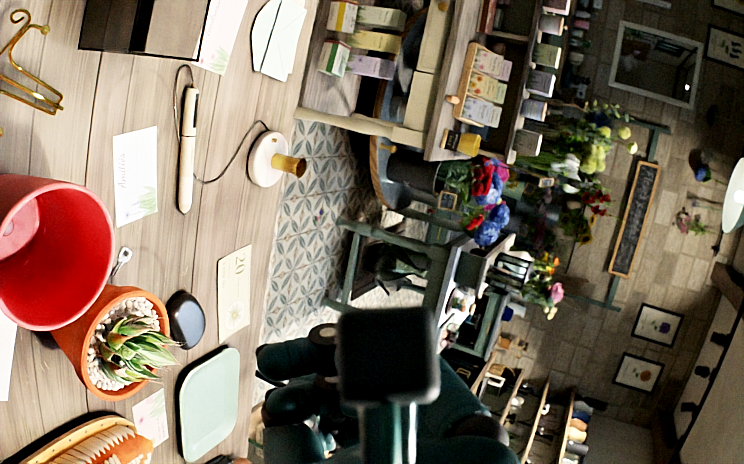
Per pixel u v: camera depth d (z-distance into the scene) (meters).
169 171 0.510
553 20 1.878
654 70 4.502
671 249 4.694
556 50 1.898
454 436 0.146
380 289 4.076
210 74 0.522
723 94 4.256
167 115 0.484
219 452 0.741
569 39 4.588
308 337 0.201
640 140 4.685
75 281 0.347
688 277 4.651
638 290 4.882
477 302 5.592
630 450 4.516
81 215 0.346
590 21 4.698
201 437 0.678
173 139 0.502
